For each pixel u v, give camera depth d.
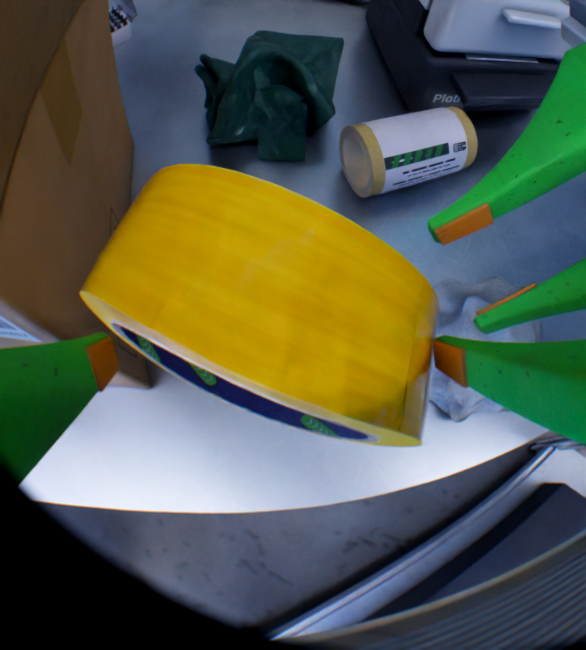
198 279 0.057
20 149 0.084
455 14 0.400
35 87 0.098
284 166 0.371
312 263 0.072
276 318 0.059
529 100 0.463
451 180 0.425
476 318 0.084
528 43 0.465
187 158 0.333
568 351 0.059
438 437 0.207
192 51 0.450
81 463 0.072
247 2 0.576
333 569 0.340
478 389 0.070
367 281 0.078
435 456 0.192
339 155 0.405
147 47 0.425
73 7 0.138
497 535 0.424
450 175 0.431
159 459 0.112
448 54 0.450
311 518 0.476
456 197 0.409
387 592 0.265
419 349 0.080
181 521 0.309
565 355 0.057
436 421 0.219
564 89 0.123
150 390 0.154
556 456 0.688
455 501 0.620
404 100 0.490
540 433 0.219
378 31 0.563
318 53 0.469
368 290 0.076
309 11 0.605
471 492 0.654
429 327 0.089
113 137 0.239
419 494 0.628
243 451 0.151
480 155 0.469
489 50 0.451
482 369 0.069
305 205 0.082
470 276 0.339
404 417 0.062
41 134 0.106
